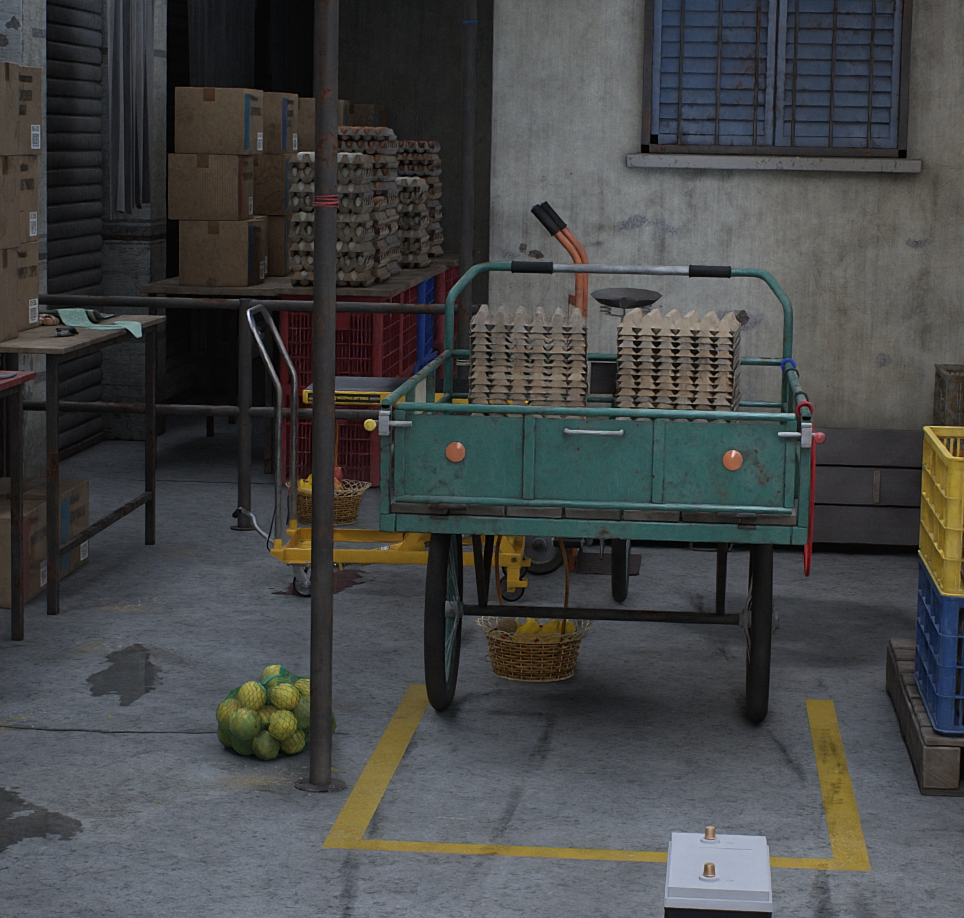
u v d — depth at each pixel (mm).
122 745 5683
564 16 8477
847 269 8503
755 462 5328
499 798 5289
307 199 9884
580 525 5387
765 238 8513
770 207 8499
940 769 5359
